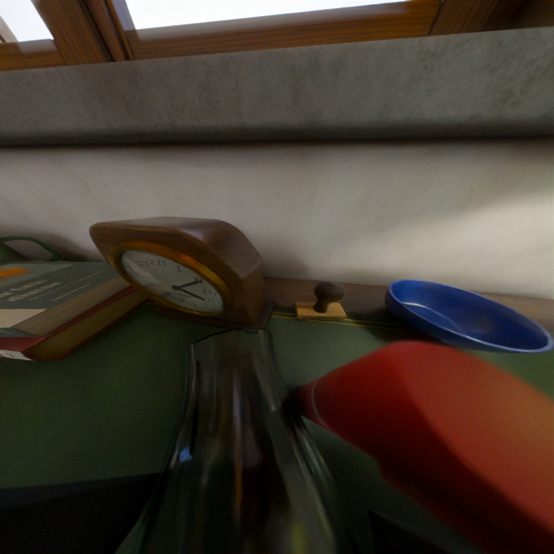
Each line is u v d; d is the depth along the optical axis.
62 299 0.123
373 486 0.068
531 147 0.115
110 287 0.155
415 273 0.228
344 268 0.238
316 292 0.132
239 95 0.098
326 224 0.185
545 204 0.142
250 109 0.102
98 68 0.097
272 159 0.141
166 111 0.108
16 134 0.132
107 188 0.184
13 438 0.079
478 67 0.080
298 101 0.097
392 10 0.143
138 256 0.089
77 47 0.177
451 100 0.089
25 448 0.076
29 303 0.117
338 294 0.121
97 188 0.186
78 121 0.119
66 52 0.186
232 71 0.091
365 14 0.146
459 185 0.139
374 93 0.091
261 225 0.197
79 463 0.072
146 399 0.096
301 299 0.199
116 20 0.165
